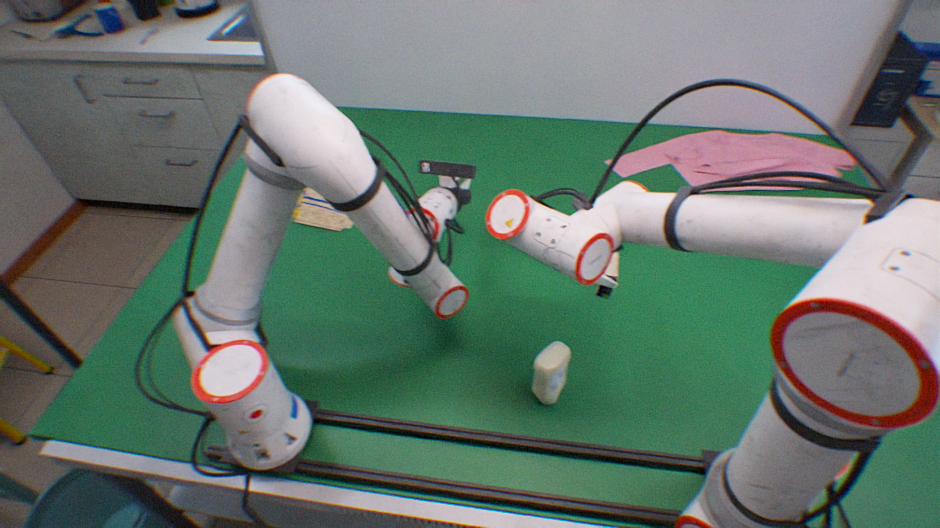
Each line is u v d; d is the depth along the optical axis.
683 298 1.210
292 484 0.935
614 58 1.597
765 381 1.052
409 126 1.760
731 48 1.522
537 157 1.615
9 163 2.279
